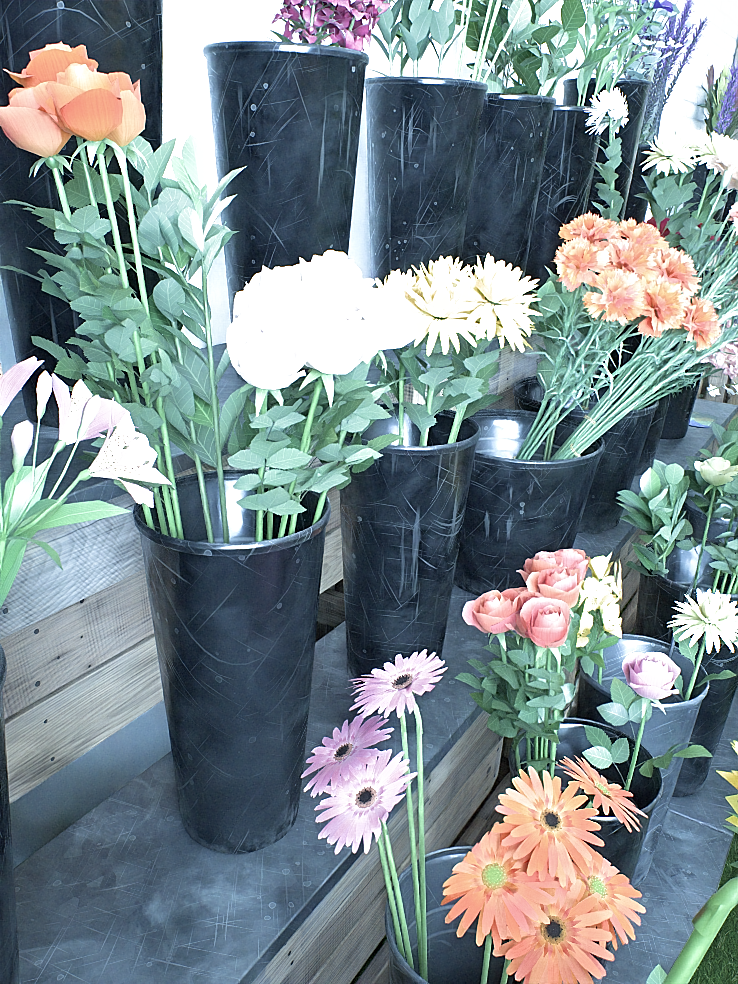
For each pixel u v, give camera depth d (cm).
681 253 96.3
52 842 85.6
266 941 75.9
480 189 165.6
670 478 131.9
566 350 109.4
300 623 76.8
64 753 93.1
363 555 102.7
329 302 61.6
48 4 77.7
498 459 124.1
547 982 62.1
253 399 110.0
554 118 184.2
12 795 88.1
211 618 72.5
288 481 66.1
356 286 68.4
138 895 80.0
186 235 74.4
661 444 216.6
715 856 134.8
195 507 84.5
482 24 158.5
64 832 86.9
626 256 92.5
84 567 86.2
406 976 75.0
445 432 109.6
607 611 111.1
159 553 71.9
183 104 123.8
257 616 73.1
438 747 101.8
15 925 59.3
